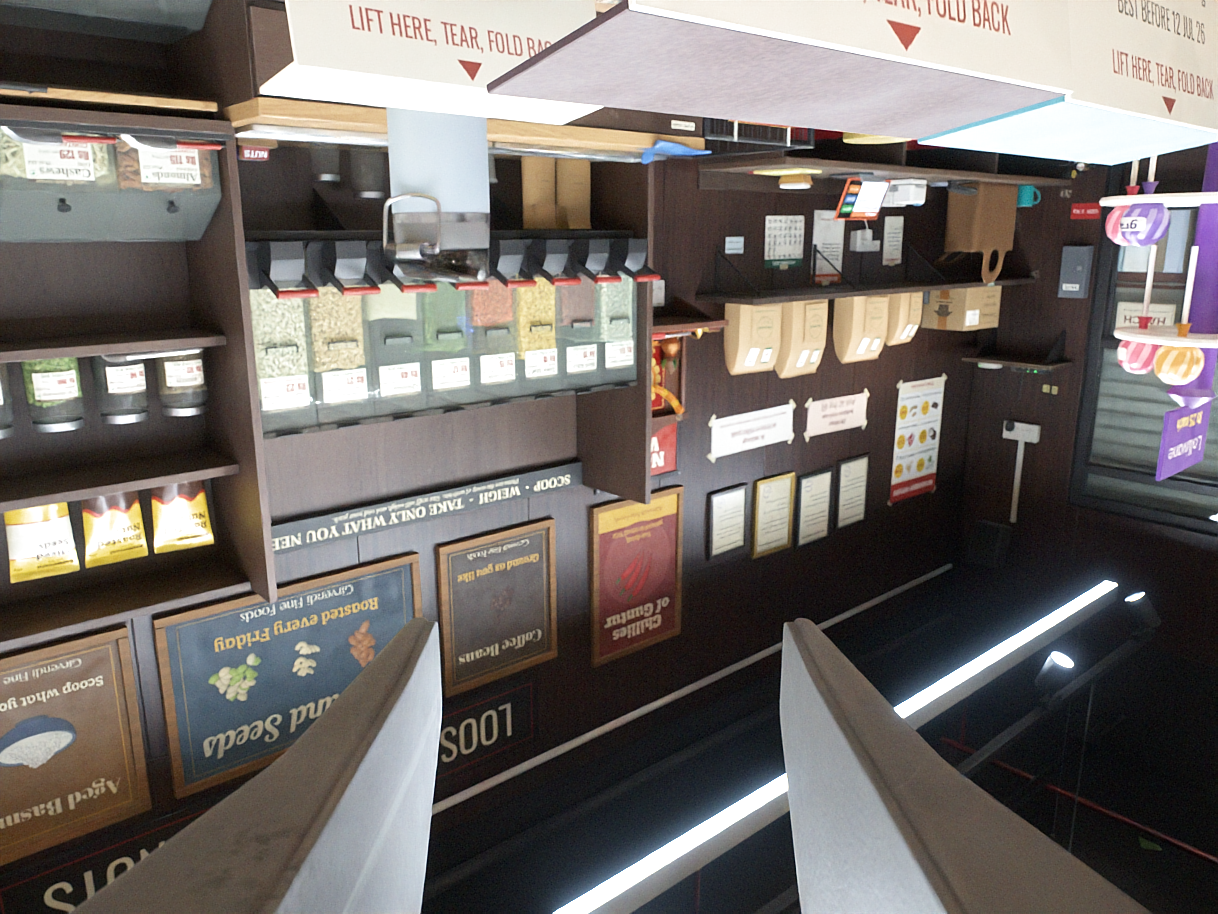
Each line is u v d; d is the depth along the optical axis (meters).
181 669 2.328
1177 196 0.584
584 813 3.320
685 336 3.272
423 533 2.744
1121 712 4.467
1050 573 4.632
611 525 3.239
